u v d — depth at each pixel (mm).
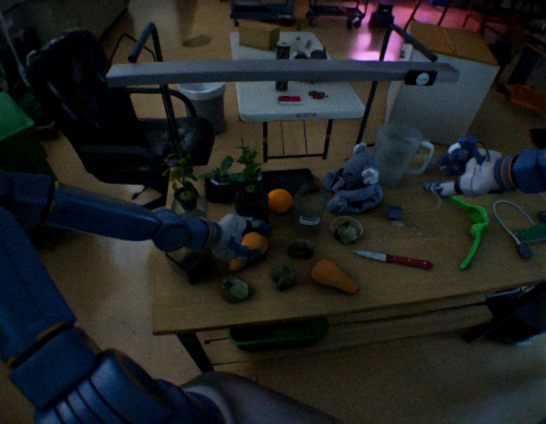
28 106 2260
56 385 289
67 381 294
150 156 1348
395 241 920
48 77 1120
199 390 485
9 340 287
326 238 913
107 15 3991
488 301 1547
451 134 2595
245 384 514
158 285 778
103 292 1570
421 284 825
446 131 2587
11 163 1308
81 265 1667
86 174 2167
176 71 538
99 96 1461
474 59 2116
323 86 1708
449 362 1427
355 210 976
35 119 2353
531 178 462
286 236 909
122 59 3558
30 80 1096
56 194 440
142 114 2734
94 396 290
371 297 791
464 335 1524
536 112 3299
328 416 498
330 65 590
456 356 1448
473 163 543
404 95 2452
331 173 1019
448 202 1049
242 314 741
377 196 972
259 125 2709
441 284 828
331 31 4610
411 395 1321
